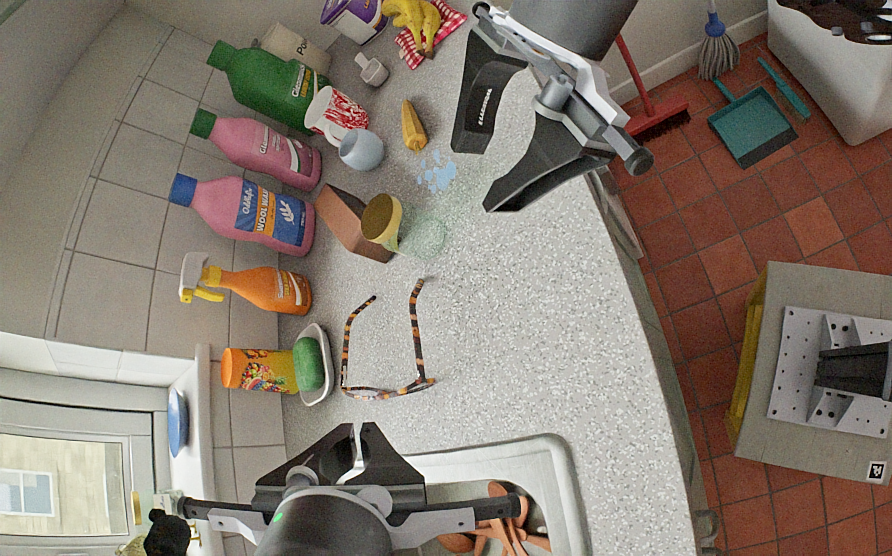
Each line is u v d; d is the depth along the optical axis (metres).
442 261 0.430
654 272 1.085
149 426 0.622
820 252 0.750
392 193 0.518
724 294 0.930
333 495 0.133
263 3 0.694
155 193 0.547
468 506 0.155
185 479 0.507
